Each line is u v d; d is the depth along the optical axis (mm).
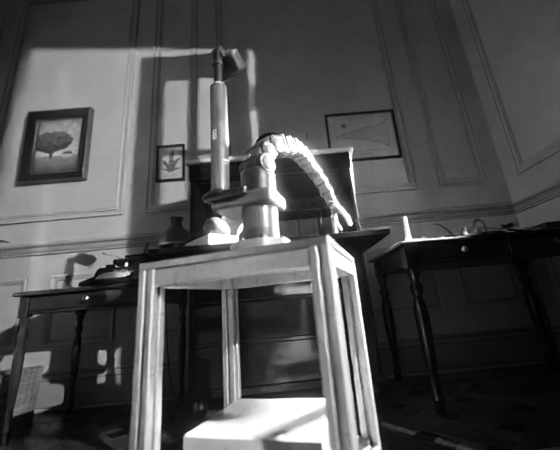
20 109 2451
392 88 2481
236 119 2414
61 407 1818
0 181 2270
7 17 2732
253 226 775
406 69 2545
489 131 2371
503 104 2206
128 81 2515
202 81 2521
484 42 2349
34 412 1803
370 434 762
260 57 2589
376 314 1969
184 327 1869
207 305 1555
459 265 1729
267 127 2391
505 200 2206
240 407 771
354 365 806
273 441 568
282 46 2621
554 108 1800
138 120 2416
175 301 1777
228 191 793
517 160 2103
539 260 2005
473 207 2163
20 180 2229
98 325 1973
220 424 670
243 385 1447
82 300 1487
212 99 908
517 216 2164
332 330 515
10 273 2072
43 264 2089
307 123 2400
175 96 2479
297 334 1511
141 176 2275
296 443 554
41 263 2091
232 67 999
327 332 523
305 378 1454
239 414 721
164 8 2753
